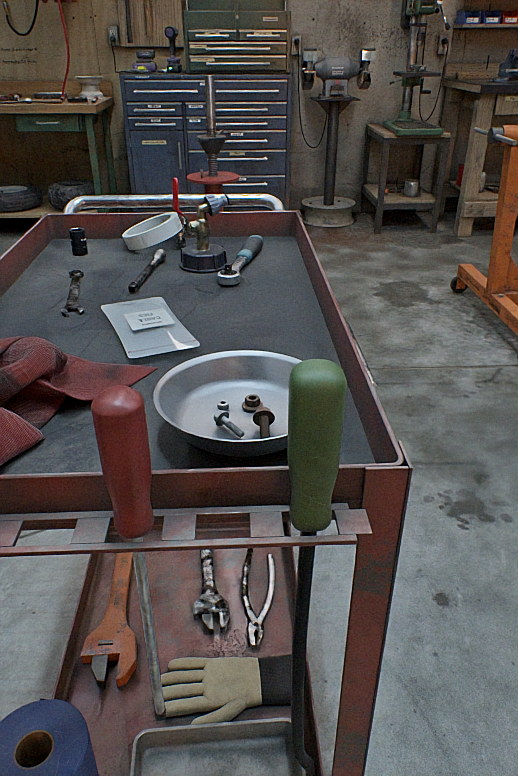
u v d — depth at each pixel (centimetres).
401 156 435.7
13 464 48.2
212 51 358.9
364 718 55.2
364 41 398.3
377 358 244.9
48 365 53.9
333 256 362.6
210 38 355.5
